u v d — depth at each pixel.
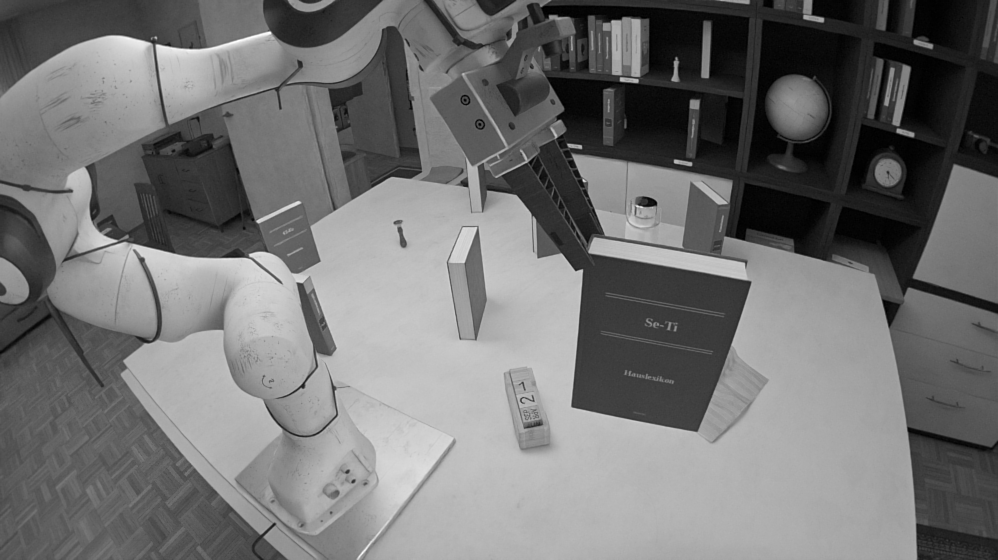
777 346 0.903
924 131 0.974
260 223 1.153
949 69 0.862
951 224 0.995
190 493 1.517
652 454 0.730
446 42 0.317
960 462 1.235
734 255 1.214
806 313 0.980
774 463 0.671
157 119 0.320
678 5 1.150
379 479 0.714
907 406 1.368
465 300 0.953
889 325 1.282
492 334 1.026
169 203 3.921
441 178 2.300
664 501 0.652
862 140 1.333
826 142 1.384
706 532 0.593
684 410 0.455
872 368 0.800
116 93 0.265
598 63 1.415
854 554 0.496
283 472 0.631
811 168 1.363
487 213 1.521
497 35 0.333
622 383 0.464
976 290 1.020
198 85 0.352
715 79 1.377
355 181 3.411
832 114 1.303
